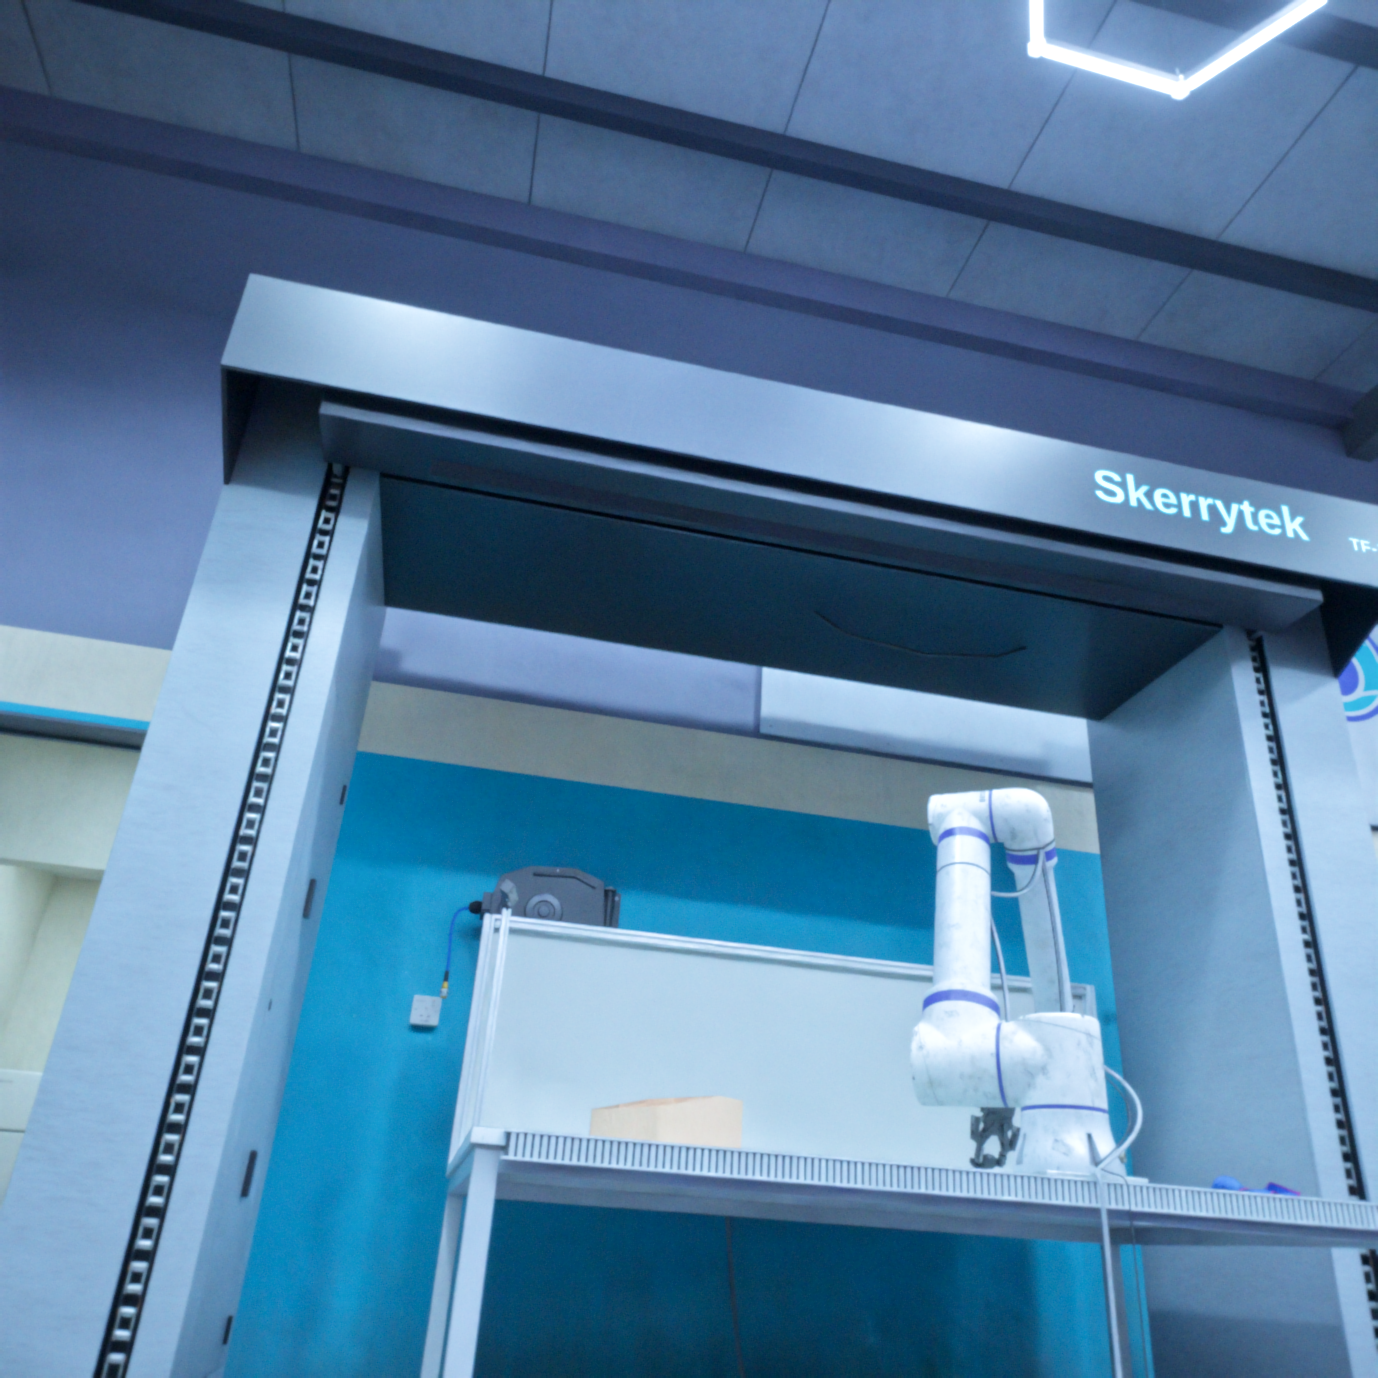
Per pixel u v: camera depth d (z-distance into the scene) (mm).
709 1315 3402
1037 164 4730
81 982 2332
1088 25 4193
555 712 4139
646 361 2993
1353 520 3331
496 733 4053
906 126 4610
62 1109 2228
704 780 4154
